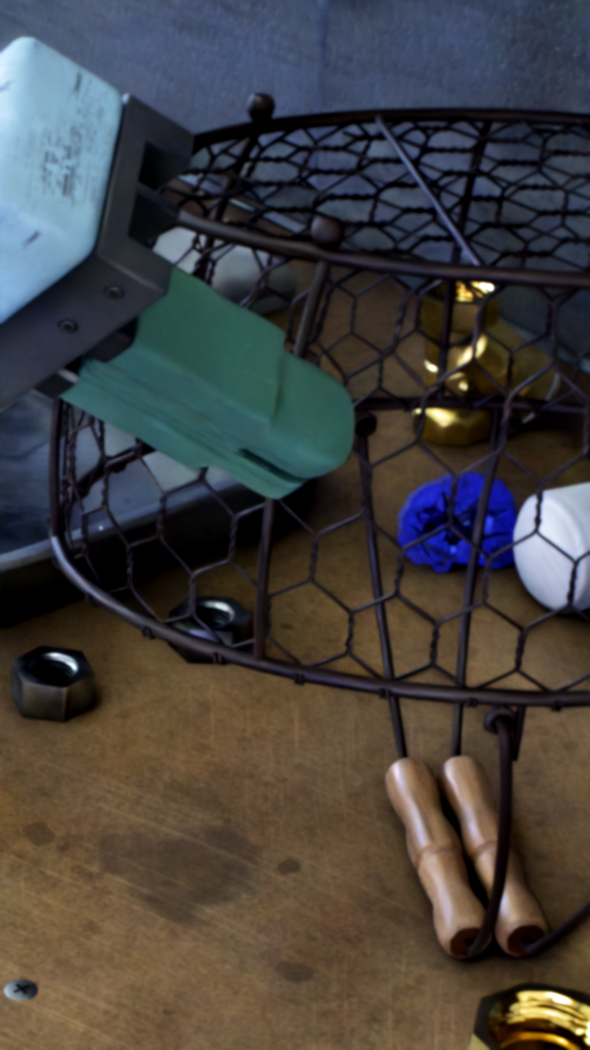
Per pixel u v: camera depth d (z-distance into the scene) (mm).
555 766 837
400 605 940
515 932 728
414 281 1275
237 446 533
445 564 964
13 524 988
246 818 804
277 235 596
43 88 458
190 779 825
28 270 463
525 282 565
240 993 720
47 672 874
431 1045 699
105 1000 716
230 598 909
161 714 863
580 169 1128
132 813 806
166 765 833
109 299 469
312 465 534
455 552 963
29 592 911
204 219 590
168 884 770
